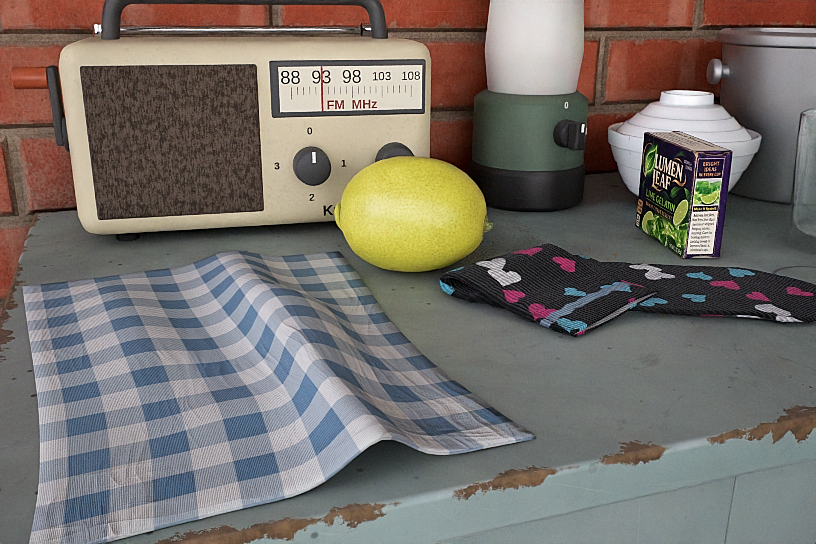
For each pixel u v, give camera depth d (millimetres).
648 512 332
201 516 262
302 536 264
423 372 364
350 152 566
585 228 603
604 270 493
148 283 471
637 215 603
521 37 611
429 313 437
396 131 570
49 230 586
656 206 566
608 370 371
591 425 323
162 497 272
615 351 391
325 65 542
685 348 396
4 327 414
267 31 598
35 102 615
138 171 533
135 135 525
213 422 316
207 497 271
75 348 384
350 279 484
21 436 311
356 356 354
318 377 316
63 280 483
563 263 478
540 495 293
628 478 306
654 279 478
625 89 786
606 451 304
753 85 667
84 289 459
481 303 452
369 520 271
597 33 760
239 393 340
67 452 298
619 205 672
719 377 365
